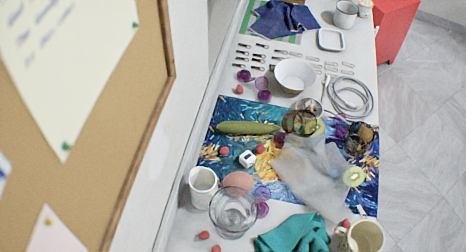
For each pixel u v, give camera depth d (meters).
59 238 0.327
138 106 0.502
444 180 1.967
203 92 1.011
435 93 2.363
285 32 1.263
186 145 0.931
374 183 0.952
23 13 0.216
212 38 0.977
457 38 2.765
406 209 1.862
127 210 0.573
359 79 1.170
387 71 2.451
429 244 1.738
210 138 1.017
